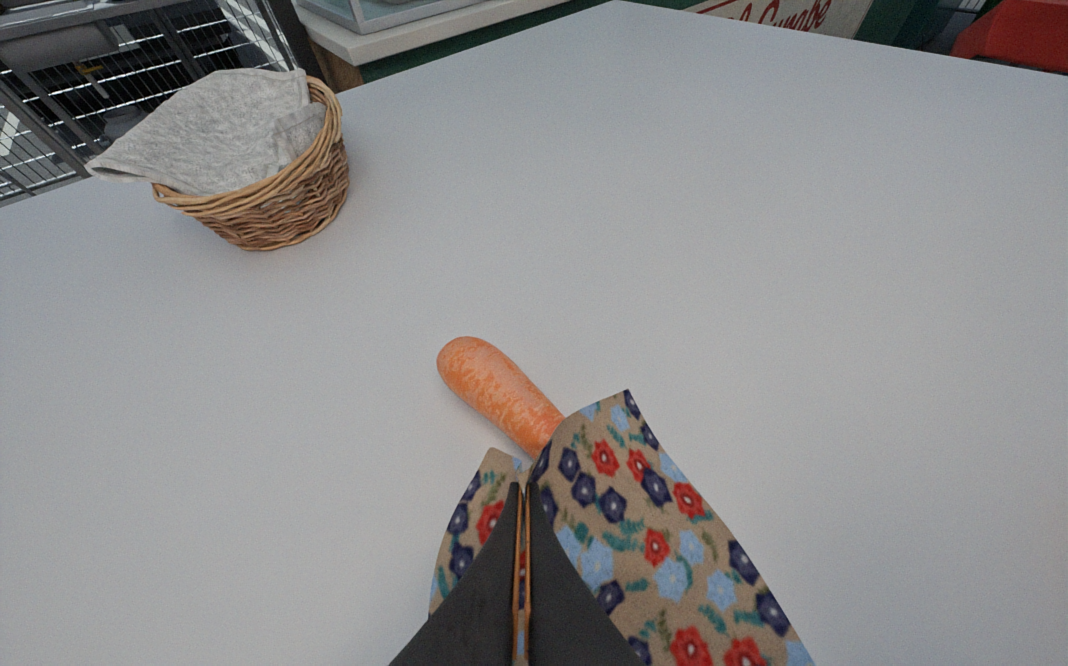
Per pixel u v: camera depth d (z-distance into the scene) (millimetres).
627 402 216
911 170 371
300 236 371
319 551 202
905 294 278
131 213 434
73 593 199
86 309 337
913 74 500
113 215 434
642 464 197
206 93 424
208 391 272
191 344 302
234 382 275
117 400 273
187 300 334
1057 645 159
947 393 230
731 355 257
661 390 245
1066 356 238
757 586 178
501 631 75
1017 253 294
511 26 862
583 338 276
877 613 170
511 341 279
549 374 259
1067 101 428
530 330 284
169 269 364
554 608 80
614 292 301
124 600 195
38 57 1473
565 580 89
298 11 895
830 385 239
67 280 365
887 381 237
